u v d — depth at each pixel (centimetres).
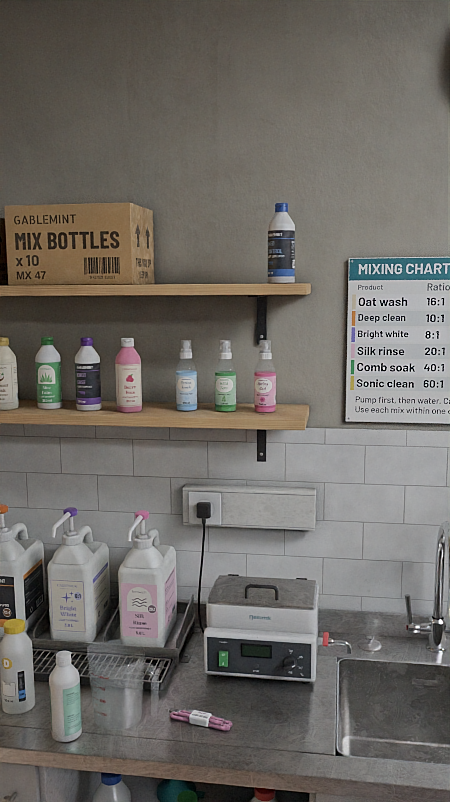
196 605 199.1
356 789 136.7
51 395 181.4
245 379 188.7
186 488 190.7
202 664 178.5
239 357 188.0
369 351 181.6
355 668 181.0
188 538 197.3
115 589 203.0
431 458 183.9
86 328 193.0
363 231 178.4
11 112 186.9
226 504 189.6
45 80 184.3
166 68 179.3
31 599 190.3
